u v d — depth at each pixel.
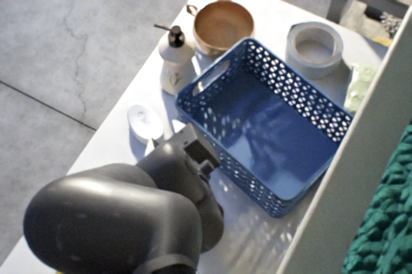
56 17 2.363
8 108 2.184
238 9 1.235
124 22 2.356
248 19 1.230
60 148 2.117
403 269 0.133
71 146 2.121
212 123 1.169
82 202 0.484
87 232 0.476
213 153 0.924
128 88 1.209
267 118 1.176
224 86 1.195
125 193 0.492
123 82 2.237
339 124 1.101
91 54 2.290
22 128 2.150
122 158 1.142
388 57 0.317
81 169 1.131
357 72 1.205
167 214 0.477
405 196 0.144
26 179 2.065
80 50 2.297
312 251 0.271
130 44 2.312
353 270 0.206
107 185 0.500
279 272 0.267
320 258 0.269
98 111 2.183
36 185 2.056
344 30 1.277
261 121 1.173
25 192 2.044
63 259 0.485
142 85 1.212
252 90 1.203
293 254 0.270
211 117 1.175
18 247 1.065
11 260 1.054
